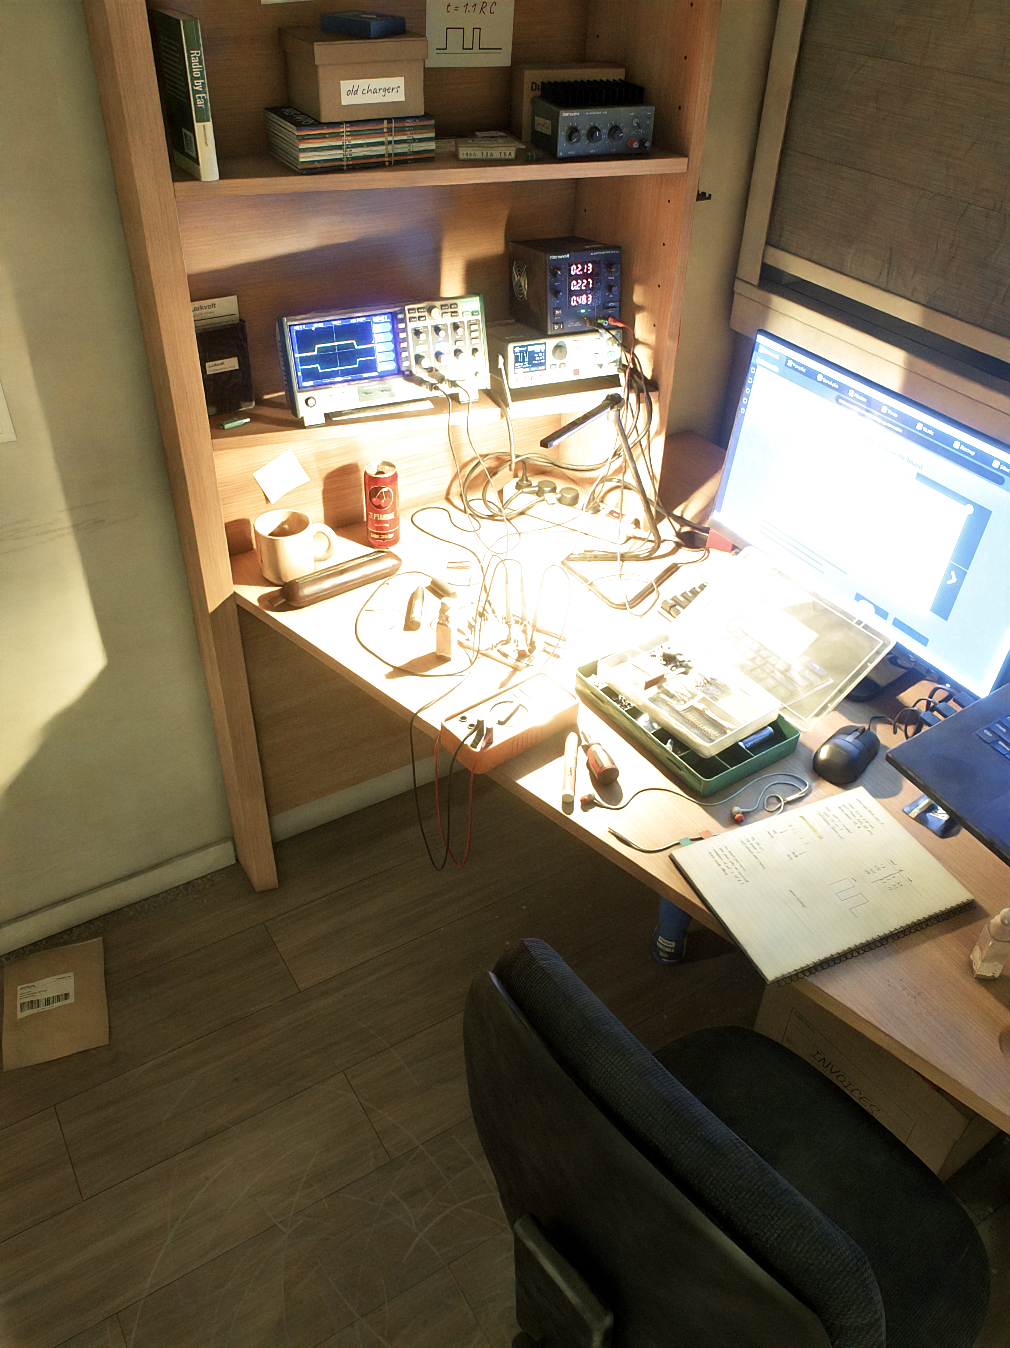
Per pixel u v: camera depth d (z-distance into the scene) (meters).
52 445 1.604
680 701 1.496
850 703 1.574
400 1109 1.840
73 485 1.654
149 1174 1.739
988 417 1.720
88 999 1.984
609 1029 0.784
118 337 1.569
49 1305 1.581
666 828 1.364
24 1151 1.764
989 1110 1.079
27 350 1.513
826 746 1.451
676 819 1.377
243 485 1.786
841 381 1.499
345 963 2.075
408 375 1.650
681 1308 0.762
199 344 1.587
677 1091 0.748
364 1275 1.626
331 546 1.782
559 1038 0.792
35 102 1.359
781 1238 0.687
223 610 1.779
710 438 2.352
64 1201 1.701
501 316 1.874
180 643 1.913
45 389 1.555
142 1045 1.923
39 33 1.322
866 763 1.458
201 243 1.540
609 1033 0.780
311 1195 1.719
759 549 1.708
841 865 1.309
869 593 1.541
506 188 1.746
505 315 1.877
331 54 1.356
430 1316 1.583
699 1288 0.724
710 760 1.437
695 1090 1.350
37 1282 1.606
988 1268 1.207
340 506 1.911
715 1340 0.749
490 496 2.041
